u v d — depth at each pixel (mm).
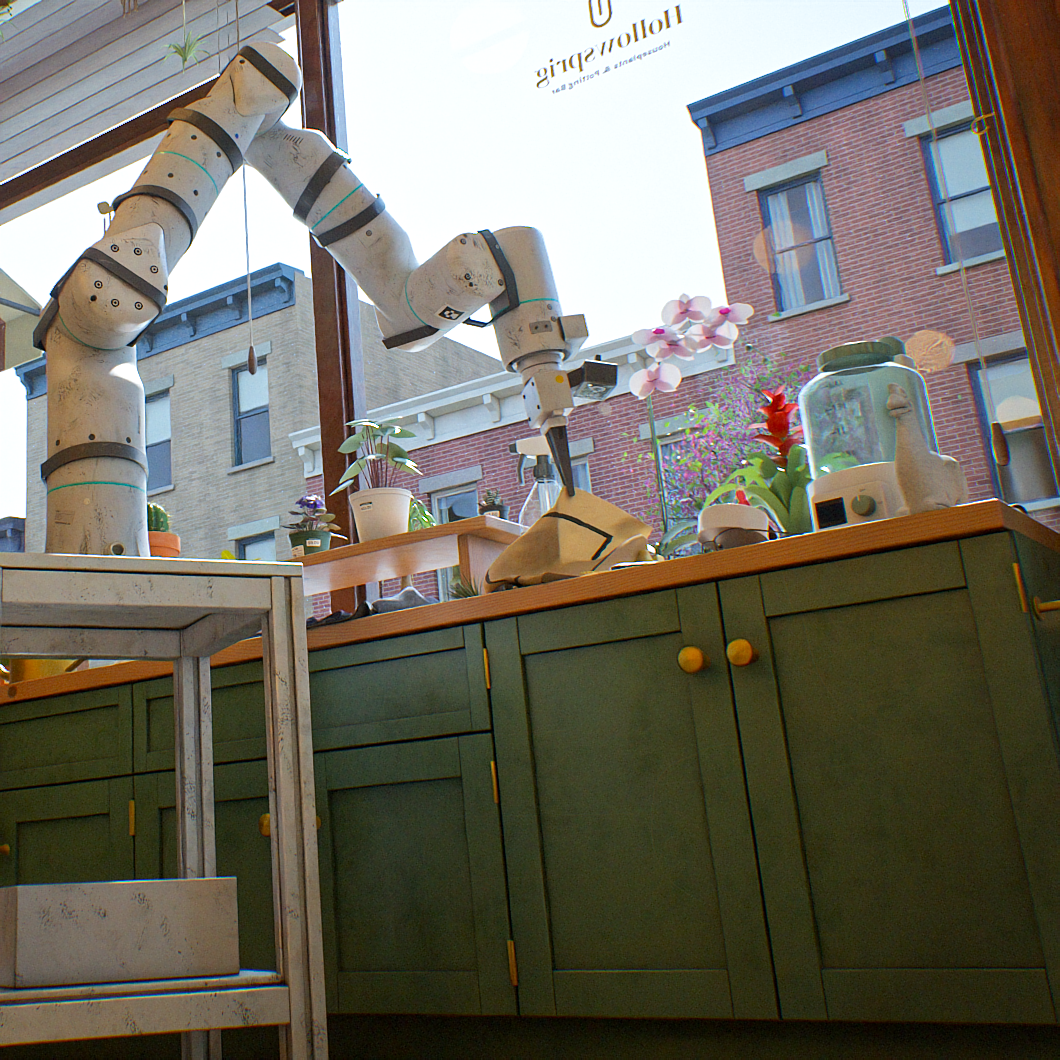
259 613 1732
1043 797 1478
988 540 1564
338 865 2013
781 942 1609
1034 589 1570
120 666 2342
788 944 1604
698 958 1671
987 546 1563
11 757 2487
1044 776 1482
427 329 2107
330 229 2116
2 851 2421
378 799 1995
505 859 1852
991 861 1503
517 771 1861
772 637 1697
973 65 2248
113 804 2300
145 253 1870
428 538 2258
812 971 1582
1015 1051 1498
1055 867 1458
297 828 1641
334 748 2053
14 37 3727
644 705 1780
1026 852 1477
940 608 1587
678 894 1702
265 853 2098
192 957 1611
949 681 1565
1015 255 2147
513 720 1880
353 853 2002
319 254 3035
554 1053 1810
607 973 1727
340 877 2007
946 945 1512
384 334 2172
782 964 1604
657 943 1705
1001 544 1555
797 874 1614
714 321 2362
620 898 1746
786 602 1688
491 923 1838
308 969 1594
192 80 3310
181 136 1976
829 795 1618
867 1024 1591
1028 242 1980
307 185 2104
